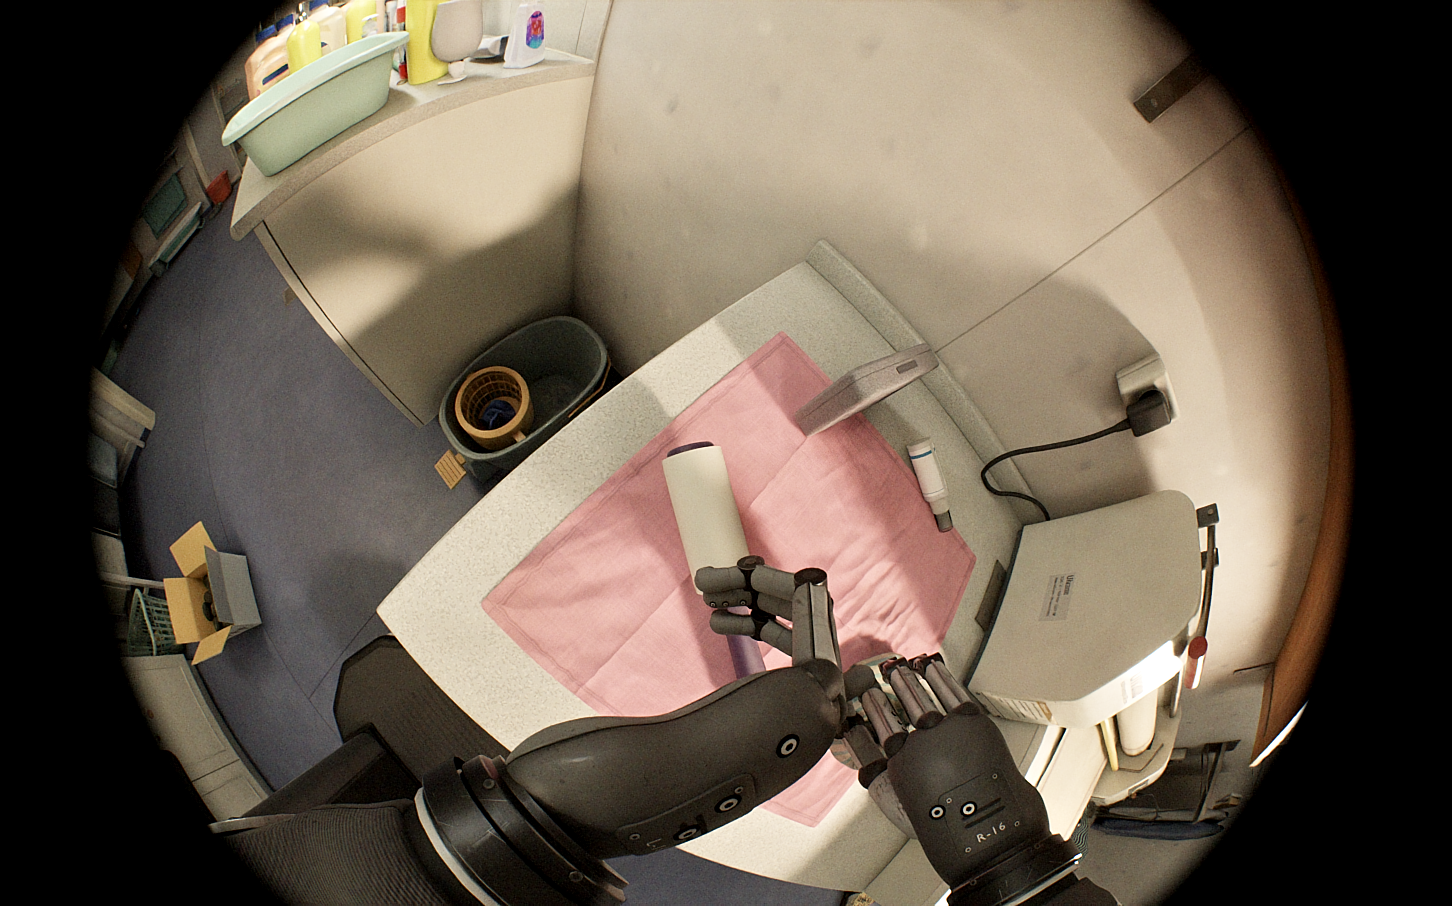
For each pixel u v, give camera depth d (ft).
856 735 0.541
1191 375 0.508
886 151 0.904
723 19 0.721
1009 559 1.382
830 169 1.089
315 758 1.193
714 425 1.048
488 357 2.603
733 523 0.817
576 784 0.185
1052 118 0.429
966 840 0.229
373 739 1.283
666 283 2.206
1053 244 0.730
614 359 3.477
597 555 0.839
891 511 1.181
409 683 1.656
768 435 1.099
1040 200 0.664
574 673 0.730
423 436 2.912
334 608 2.040
